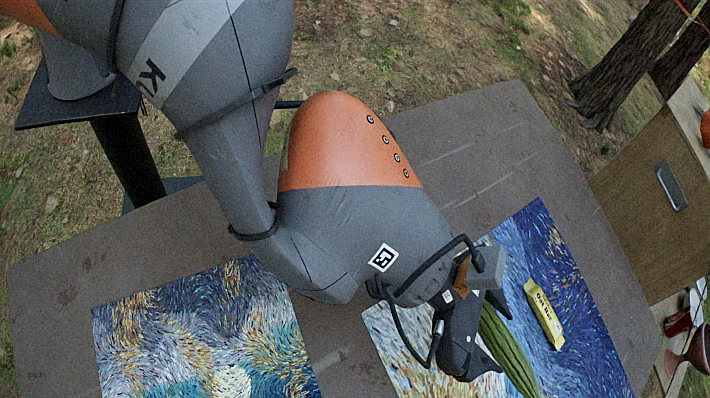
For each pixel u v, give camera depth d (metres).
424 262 0.294
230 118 0.211
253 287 0.458
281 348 0.431
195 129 0.210
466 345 0.338
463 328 0.342
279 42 0.213
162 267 0.439
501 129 0.719
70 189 1.272
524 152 0.706
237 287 0.453
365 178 0.276
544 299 0.525
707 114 0.617
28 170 1.244
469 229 0.579
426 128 0.661
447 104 0.708
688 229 0.580
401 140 0.632
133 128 0.801
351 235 0.276
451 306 0.349
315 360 0.435
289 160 0.292
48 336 0.351
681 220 0.597
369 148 0.284
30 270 0.377
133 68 0.191
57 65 0.505
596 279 0.601
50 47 0.478
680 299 0.861
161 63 0.185
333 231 0.274
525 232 0.605
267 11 0.200
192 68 0.189
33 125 0.517
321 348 0.443
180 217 0.476
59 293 0.380
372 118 0.301
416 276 0.295
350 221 0.273
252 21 0.194
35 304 0.361
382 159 0.289
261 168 0.253
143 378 0.370
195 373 0.391
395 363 0.453
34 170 1.253
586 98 2.365
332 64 1.941
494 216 0.605
